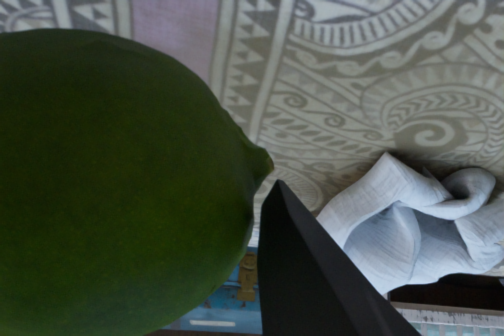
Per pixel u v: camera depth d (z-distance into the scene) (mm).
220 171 91
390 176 390
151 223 82
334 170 420
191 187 86
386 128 360
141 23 264
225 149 94
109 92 78
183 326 1894
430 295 2645
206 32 271
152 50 91
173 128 83
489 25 269
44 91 74
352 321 75
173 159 83
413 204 404
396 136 372
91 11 257
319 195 474
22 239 73
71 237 76
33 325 83
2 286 76
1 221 72
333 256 89
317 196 476
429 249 449
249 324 1875
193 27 267
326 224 417
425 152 396
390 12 260
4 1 250
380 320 79
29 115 73
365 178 407
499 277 1109
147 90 82
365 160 407
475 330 1941
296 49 284
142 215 81
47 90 74
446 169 425
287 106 336
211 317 1737
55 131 74
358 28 268
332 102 332
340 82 311
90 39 84
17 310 80
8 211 72
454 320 1908
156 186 81
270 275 100
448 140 378
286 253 95
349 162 409
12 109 72
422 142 380
